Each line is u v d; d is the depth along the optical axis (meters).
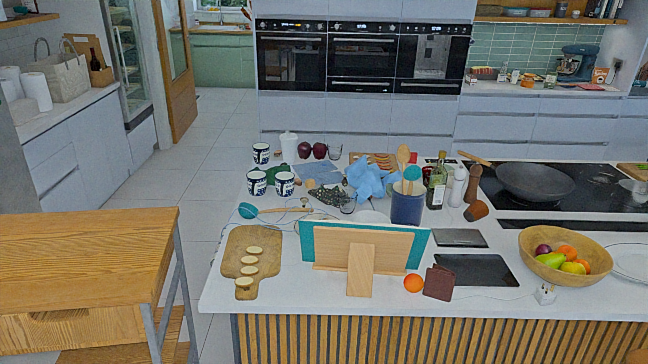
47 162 2.726
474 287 1.361
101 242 1.423
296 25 3.468
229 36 6.501
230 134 5.063
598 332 1.733
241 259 1.419
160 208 1.628
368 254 1.292
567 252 1.442
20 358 2.170
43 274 1.273
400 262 1.363
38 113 2.768
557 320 1.719
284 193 1.838
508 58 4.171
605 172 2.177
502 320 1.702
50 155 2.754
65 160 2.916
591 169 2.205
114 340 1.268
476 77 3.762
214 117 5.603
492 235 1.638
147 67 4.189
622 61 3.793
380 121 3.850
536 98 3.758
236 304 1.269
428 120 3.848
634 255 1.538
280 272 1.406
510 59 4.176
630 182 1.949
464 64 3.619
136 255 1.365
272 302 1.281
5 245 1.395
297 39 3.462
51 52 3.488
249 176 1.867
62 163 2.883
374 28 3.482
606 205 1.868
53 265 1.311
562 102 3.776
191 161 4.347
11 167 2.230
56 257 1.346
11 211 2.237
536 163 2.256
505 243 1.592
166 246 1.423
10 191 2.227
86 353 1.634
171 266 2.843
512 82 3.883
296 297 1.303
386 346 1.785
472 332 1.740
